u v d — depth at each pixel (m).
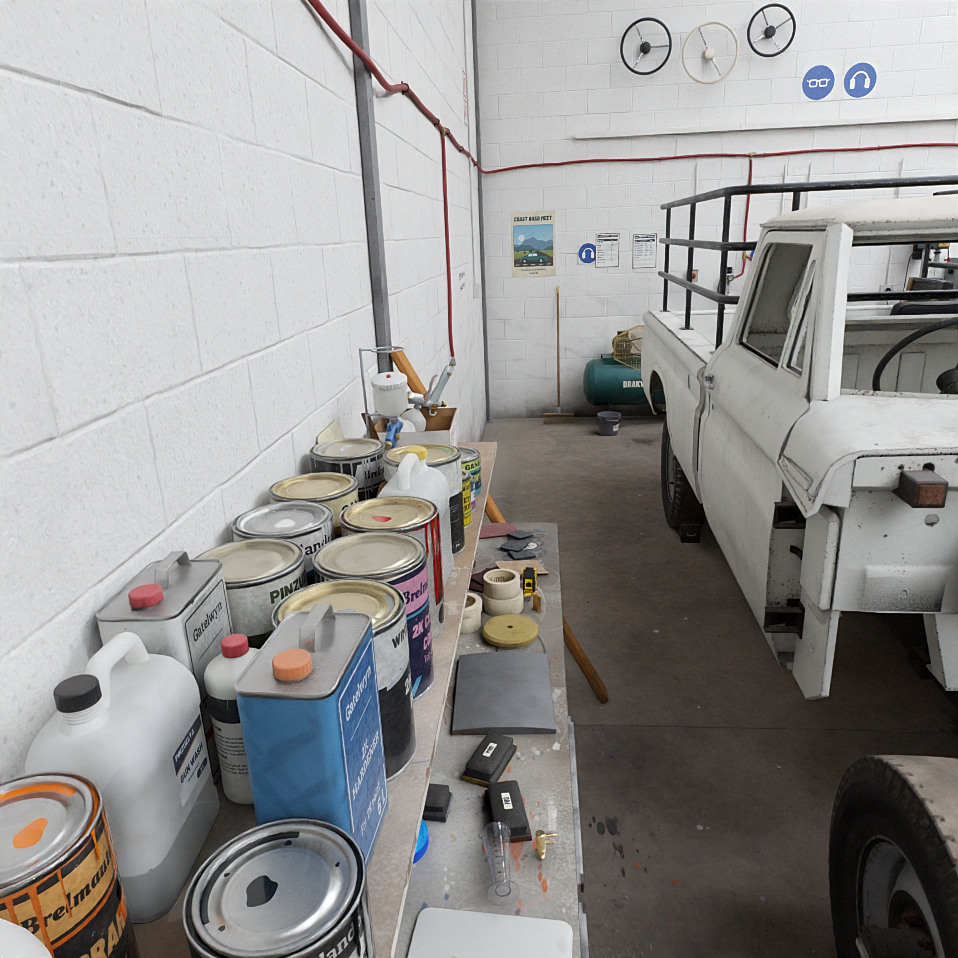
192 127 1.244
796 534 2.103
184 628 0.934
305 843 0.757
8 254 0.807
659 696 3.035
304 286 1.816
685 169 6.826
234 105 1.415
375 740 0.901
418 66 3.573
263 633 1.119
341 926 0.658
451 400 4.708
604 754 2.713
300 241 1.793
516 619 2.008
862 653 3.276
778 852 2.260
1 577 0.792
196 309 1.248
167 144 1.158
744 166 6.779
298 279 1.772
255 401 1.500
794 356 2.296
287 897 0.695
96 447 0.963
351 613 0.897
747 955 1.946
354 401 2.288
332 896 0.694
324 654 0.815
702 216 6.940
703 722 2.865
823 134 6.643
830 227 2.099
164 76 1.151
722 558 4.265
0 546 0.792
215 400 1.316
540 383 7.563
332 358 2.049
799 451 1.913
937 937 1.426
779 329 3.095
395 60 3.001
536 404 7.635
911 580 1.828
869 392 1.999
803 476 1.832
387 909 0.821
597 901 2.121
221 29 1.361
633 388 6.948
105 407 0.984
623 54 6.506
